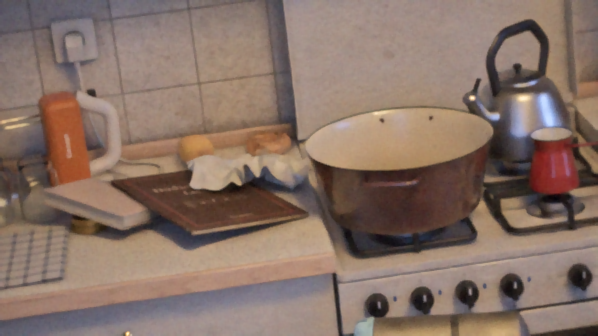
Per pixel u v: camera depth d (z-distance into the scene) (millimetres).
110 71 2881
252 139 2876
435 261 2427
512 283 2423
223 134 2926
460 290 2428
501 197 2574
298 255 2396
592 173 2687
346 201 2447
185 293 2382
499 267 2446
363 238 2561
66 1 2826
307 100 2879
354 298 2435
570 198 2575
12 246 2547
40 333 2411
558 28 2891
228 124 2944
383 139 2673
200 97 2920
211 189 2621
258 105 2937
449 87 2902
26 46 2846
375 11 2843
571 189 2546
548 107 2701
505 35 2692
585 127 2879
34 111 2890
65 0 2825
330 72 2868
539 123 2691
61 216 2674
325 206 2719
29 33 2838
